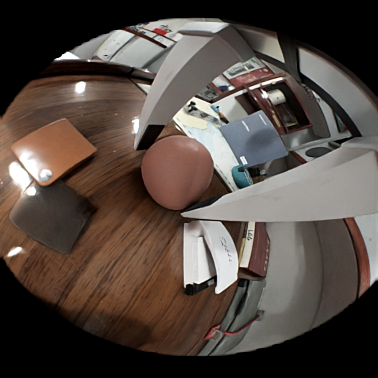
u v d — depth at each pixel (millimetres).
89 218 58
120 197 81
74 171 57
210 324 66
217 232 111
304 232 329
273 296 176
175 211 120
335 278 73
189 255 101
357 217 95
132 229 80
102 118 78
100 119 77
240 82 1074
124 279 54
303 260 238
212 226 115
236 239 206
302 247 284
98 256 51
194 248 101
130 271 61
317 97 207
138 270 66
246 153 365
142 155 109
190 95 51
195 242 103
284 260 284
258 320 102
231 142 374
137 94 122
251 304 122
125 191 86
